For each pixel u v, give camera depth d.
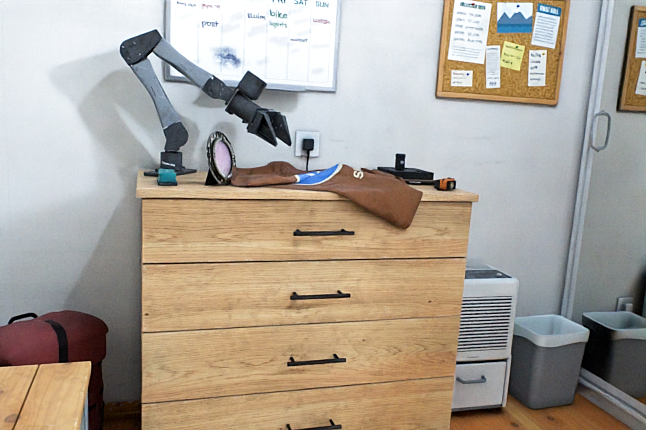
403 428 1.789
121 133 1.823
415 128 2.114
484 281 2.034
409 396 1.774
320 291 1.623
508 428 2.065
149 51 1.713
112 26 1.760
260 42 1.885
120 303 1.919
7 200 1.763
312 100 1.983
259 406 1.633
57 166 1.787
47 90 1.740
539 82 2.216
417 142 2.127
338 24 1.949
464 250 1.737
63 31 1.724
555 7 2.180
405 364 1.749
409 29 2.038
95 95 1.781
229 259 1.530
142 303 1.484
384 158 2.100
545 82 2.227
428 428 1.817
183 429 1.579
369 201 1.589
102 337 1.660
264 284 1.571
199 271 1.512
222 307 1.548
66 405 1.172
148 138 1.850
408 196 1.630
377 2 1.987
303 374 1.655
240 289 1.554
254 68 1.894
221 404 1.598
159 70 1.822
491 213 2.275
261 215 1.534
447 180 1.725
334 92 2.001
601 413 2.214
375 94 2.045
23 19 1.688
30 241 1.803
